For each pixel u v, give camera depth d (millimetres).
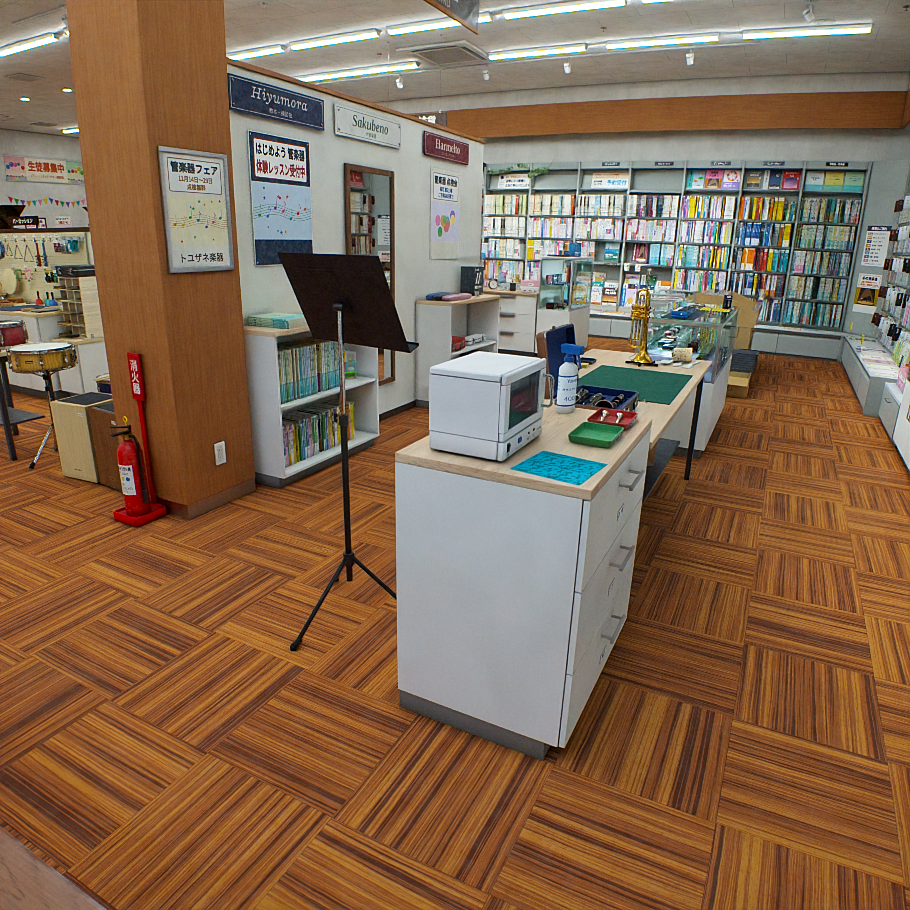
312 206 4010
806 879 1451
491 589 1723
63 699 1983
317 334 2332
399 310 5132
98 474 3719
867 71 7588
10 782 1656
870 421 5558
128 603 2533
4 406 3968
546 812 1644
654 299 6487
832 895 1408
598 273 10215
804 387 6862
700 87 8546
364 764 1788
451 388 1668
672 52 7408
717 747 1869
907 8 5473
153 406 3173
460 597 1779
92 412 3550
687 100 8662
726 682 2158
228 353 3346
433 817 1623
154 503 3363
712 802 1675
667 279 9786
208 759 1781
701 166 8953
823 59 7258
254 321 3636
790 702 2059
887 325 7155
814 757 1826
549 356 2535
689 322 4199
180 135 2843
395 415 5336
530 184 10120
